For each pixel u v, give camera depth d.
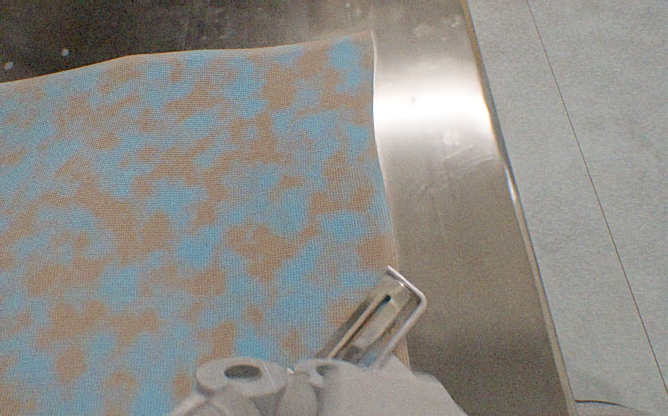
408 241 0.188
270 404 0.084
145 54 0.254
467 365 0.164
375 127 0.217
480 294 0.175
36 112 0.244
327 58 0.238
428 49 0.235
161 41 0.261
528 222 1.119
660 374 0.937
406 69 0.231
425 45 0.237
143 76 0.247
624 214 1.101
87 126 0.235
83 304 0.191
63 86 0.250
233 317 0.181
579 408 0.819
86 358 0.180
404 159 0.207
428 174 0.202
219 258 0.193
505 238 0.184
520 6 1.453
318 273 0.185
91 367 0.178
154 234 0.201
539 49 1.364
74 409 0.171
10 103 0.249
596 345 0.975
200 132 0.226
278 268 0.188
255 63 0.242
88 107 0.241
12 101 0.250
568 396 0.157
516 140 1.229
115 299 0.190
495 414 0.156
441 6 0.248
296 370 0.100
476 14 1.458
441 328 0.171
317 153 0.212
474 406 0.158
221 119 0.228
